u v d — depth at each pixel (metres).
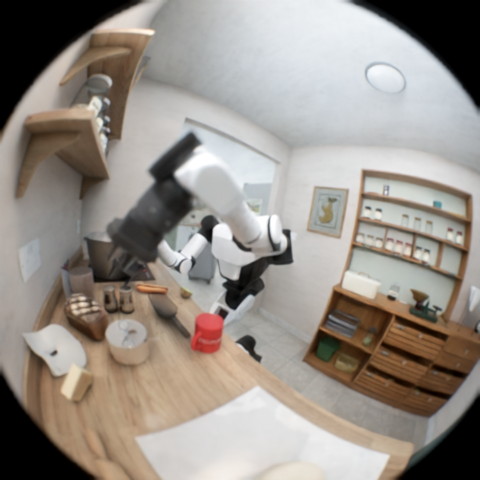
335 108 0.910
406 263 1.063
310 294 1.830
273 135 1.711
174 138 1.064
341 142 1.421
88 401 0.129
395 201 1.066
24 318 0.112
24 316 0.115
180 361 0.360
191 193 0.259
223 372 0.358
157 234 0.278
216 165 0.217
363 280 1.123
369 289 1.084
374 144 1.171
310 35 0.268
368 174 1.248
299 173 1.914
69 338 0.225
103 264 0.608
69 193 0.479
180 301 0.663
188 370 0.337
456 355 0.332
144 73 0.599
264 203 2.219
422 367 0.576
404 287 1.064
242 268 0.786
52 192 0.293
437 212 0.754
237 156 2.682
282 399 0.289
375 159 1.212
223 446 0.148
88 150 0.286
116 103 0.371
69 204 0.509
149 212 0.234
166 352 0.376
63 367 0.154
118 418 0.137
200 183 0.225
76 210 0.650
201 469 0.088
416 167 0.890
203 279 3.263
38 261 0.228
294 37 0.317
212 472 0.086
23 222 0.140
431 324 0.617
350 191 1.469
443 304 0.716
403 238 1.086
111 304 0.438
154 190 0.230
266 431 0.190
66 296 0.362
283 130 1.543
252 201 2.382
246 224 0.366
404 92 0.349
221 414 0.222
